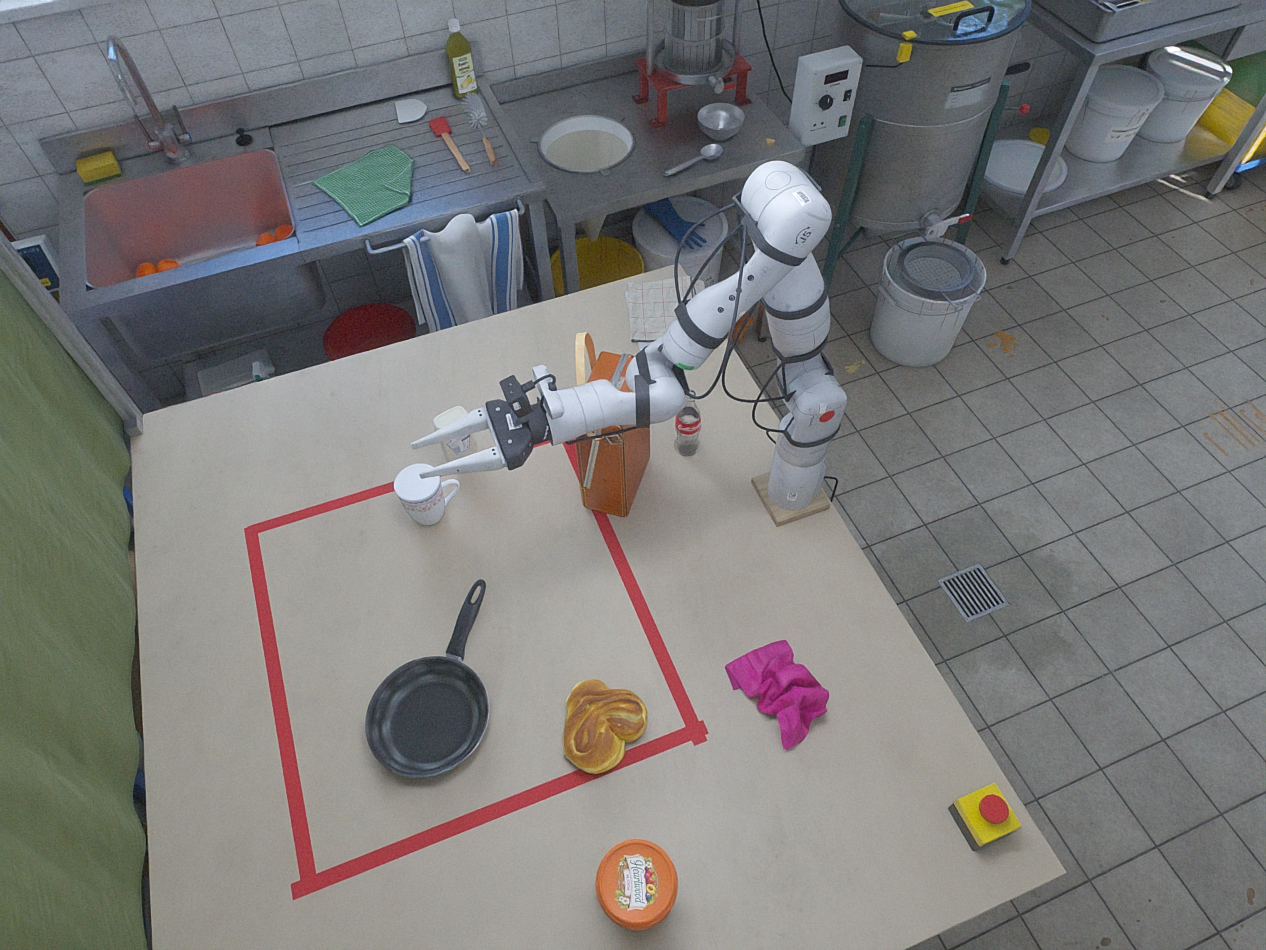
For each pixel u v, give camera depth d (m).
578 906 1.252
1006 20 2.516
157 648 1.514
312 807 1.345
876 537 2.593
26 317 1.529
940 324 2.810
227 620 1.542
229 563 1.613
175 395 3.011
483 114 2.349
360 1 2.261
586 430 1.214
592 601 1.544
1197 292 3.174
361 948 1.228
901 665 1.456
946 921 1.227
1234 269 3.241
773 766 1.363
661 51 2.537
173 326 2.169
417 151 2.320
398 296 3.048
